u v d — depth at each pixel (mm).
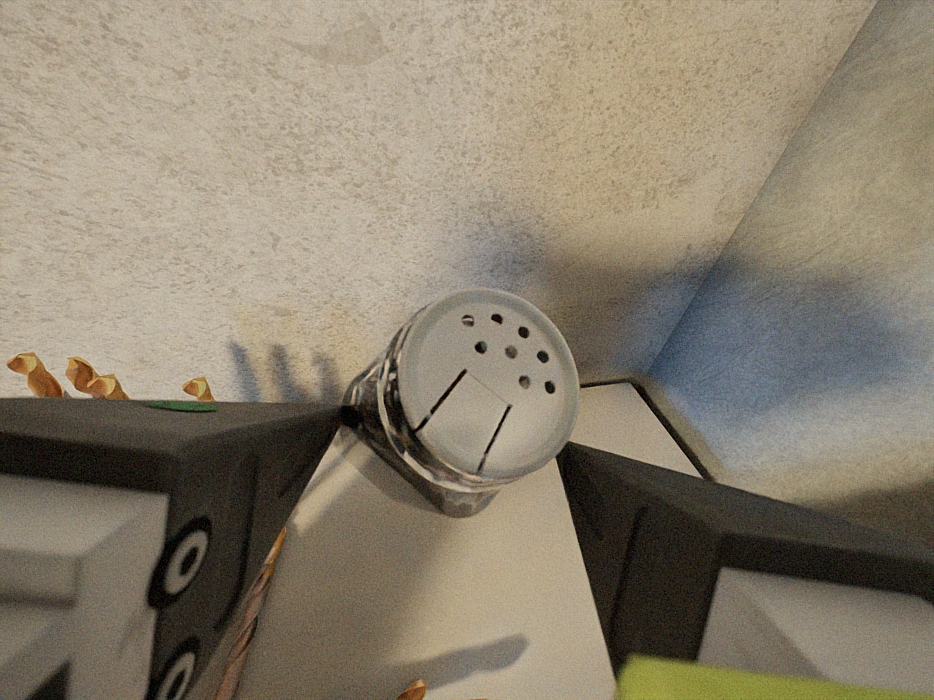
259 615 219
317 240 247
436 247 274
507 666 218
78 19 160
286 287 263
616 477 63
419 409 65
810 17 240
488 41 202
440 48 199
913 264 236
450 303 75
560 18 205
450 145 231
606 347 408
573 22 207
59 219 203
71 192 197
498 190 258
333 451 306
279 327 282
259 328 278
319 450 79
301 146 211
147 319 251
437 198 250
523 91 223
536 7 199
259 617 219
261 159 209
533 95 226
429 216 257
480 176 249
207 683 196
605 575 61
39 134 180
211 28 172
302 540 252
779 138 293
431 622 228
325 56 188
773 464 325
